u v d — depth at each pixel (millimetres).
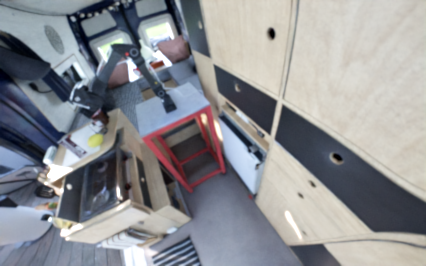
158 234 1132
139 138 1258
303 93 334
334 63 236
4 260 1184
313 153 388
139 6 1966
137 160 1044
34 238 1232
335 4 185
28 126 690
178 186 1503
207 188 1486
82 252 1134
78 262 1073
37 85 804
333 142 312
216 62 682
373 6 149
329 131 311
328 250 499
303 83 321
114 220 651
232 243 1098
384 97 183
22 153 718
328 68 251
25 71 622
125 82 2126
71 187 680
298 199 570
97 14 1676
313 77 290
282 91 395
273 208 910
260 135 681
